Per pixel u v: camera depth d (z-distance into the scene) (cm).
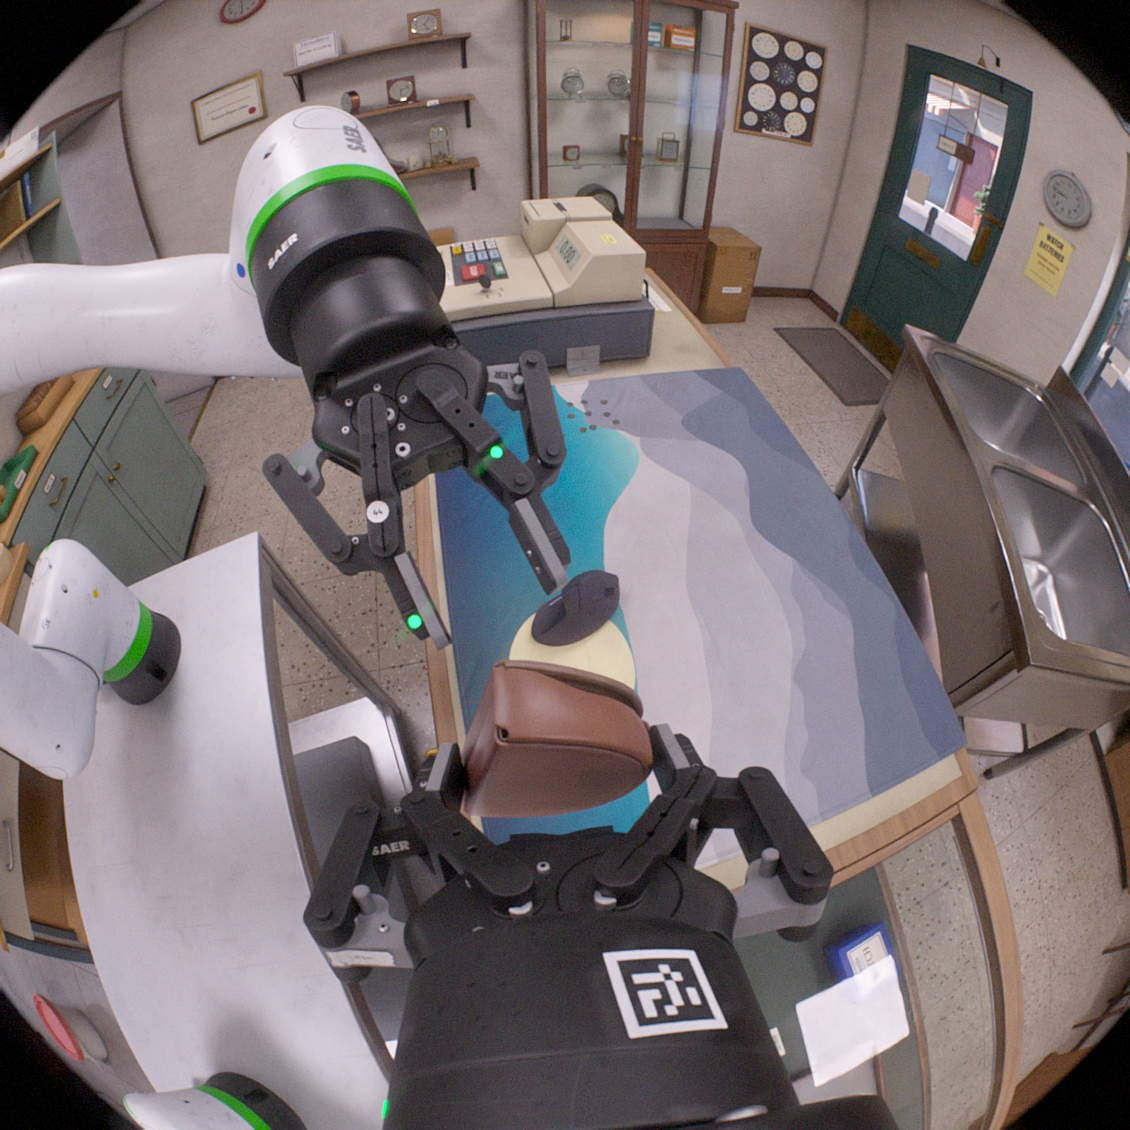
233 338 29.3
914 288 213.8
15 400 87.3
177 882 41.9
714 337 263.9
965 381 127.5
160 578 67.8
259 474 202.3
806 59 156.7
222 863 44.6
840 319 285.4
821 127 197.3
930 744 48.4
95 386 110.9
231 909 41.5
